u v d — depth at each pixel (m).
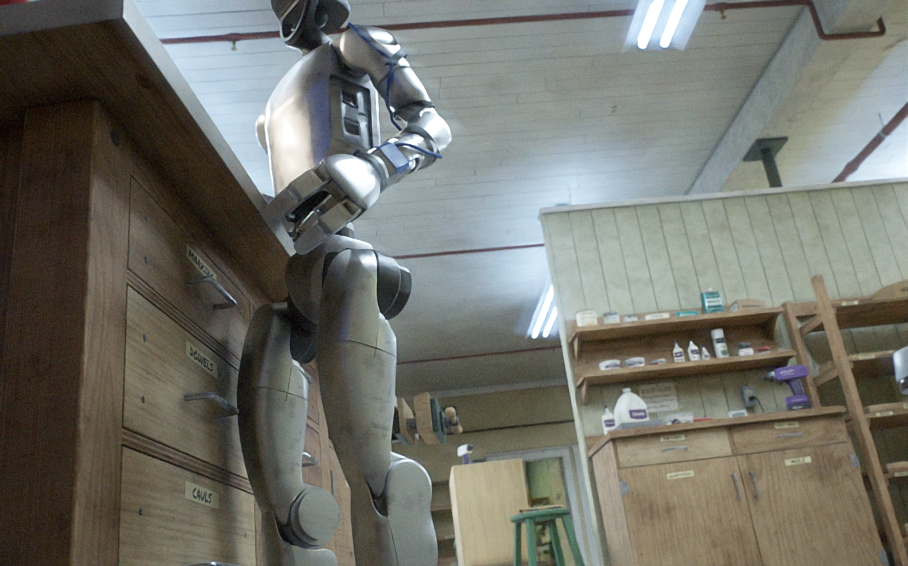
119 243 0.957
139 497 0.919
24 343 0.848
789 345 4.607
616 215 4.858
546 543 13.261
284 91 1.349
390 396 1.091
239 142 5.205
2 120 0.974
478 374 11.153
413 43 4.506
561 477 11.544
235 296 1.373
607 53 4.801
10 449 0.808
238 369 1.335
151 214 1.065
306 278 1.230
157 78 0.937
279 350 1.257
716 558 3.650
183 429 1.072
